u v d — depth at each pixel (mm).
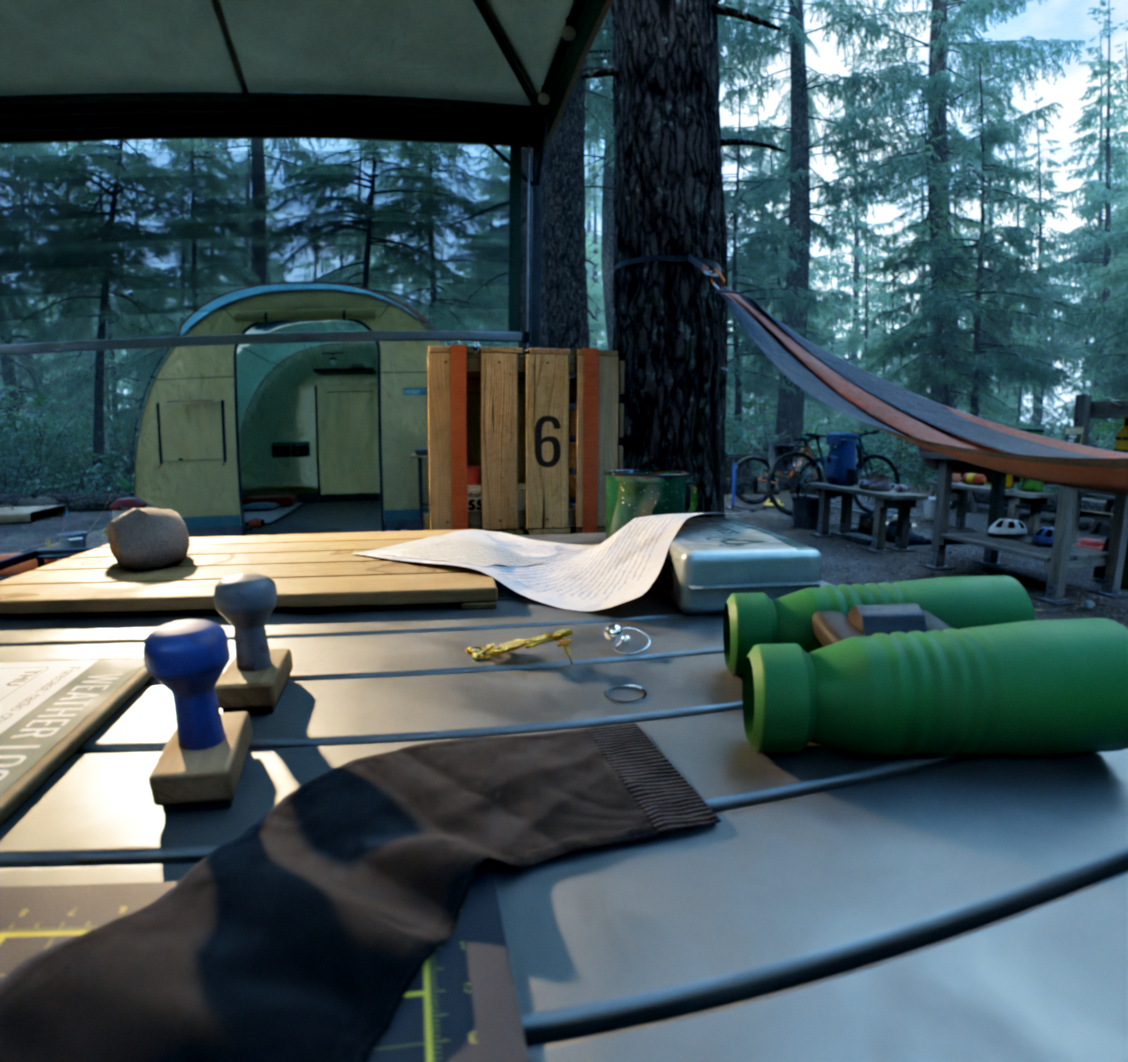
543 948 133
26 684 252
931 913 138
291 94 1835
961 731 196
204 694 190
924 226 12428
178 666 179
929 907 140
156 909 129
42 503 6865
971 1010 109
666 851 171
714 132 2271
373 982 112
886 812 184
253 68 1704
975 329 12445
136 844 160
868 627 246
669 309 2346
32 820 165
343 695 277
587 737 238
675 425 2409
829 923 138
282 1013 100
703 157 2243
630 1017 118
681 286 2315
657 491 628
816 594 288
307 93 1846
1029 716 190
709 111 2255
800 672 210
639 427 2459
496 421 1041
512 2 1546
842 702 205
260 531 5253
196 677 183
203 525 4678
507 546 616
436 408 1015
